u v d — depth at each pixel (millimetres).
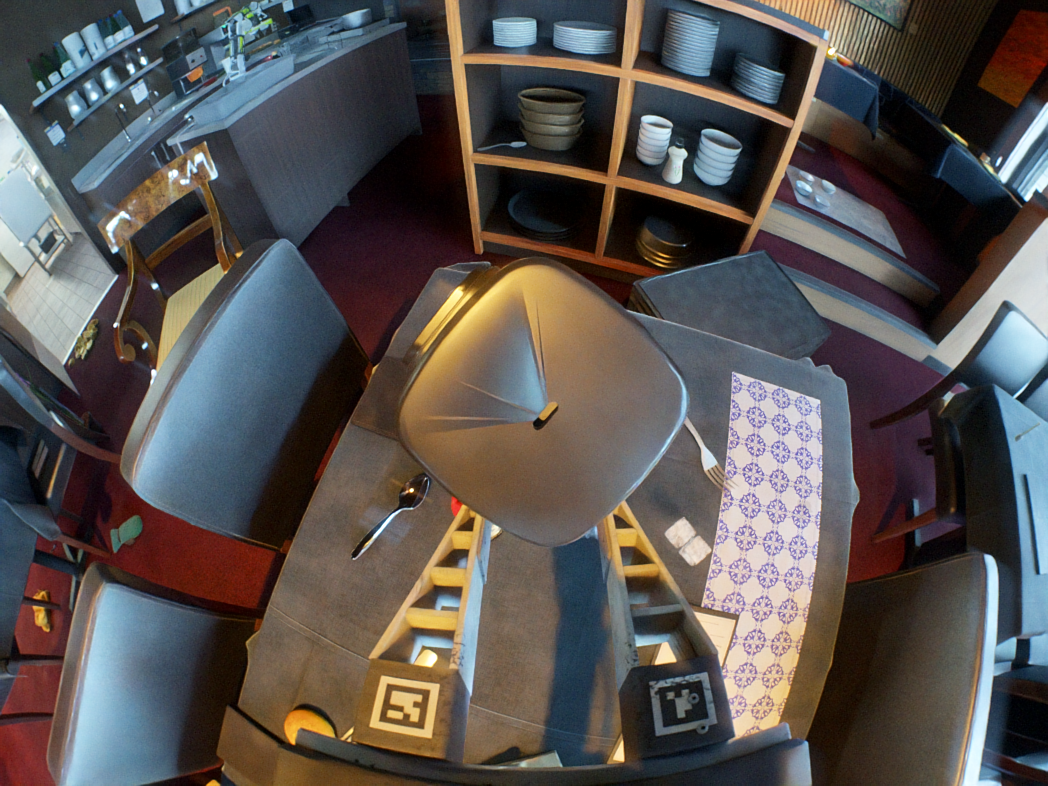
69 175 1185
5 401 927
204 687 379
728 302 1094
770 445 527
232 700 446
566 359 99
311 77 1358
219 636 442
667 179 1237
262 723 323
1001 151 829
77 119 947
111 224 836
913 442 1245
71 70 703
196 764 292
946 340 1250
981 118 917
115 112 1290
